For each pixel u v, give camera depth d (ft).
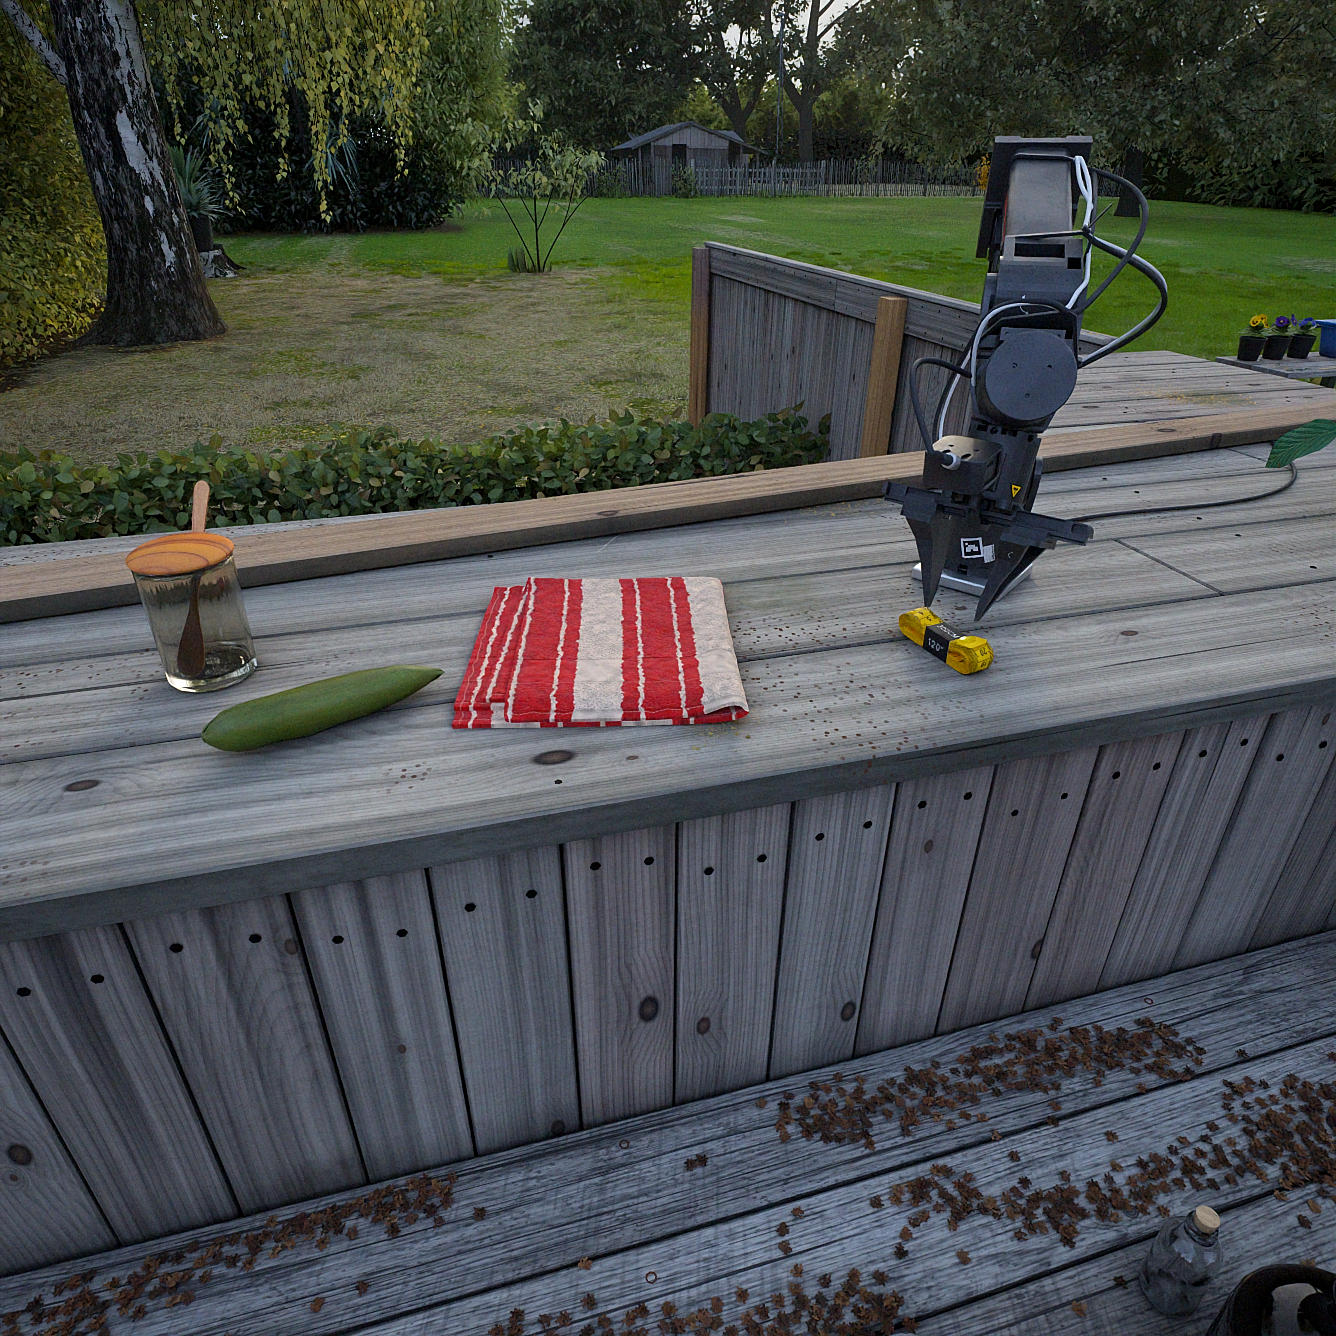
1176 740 2.457
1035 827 2.461
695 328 14.307
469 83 65.373
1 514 9.242
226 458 10.452
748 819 2.151
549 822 1.878
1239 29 77.196
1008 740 2.147
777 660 2.448
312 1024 2.077
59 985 1.832
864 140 156.365
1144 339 27.268
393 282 37.246
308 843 1.772
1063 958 2.814
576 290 35.680
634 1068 2.479
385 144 59.935
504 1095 2.385
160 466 9.415
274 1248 2.210
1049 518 2.283
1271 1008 2.868
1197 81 71.816
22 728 2.141
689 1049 2.510
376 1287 2.138
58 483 9.242
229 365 23.020
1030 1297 2.121
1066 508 3.600
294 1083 2.151
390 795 1.910
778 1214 2.297
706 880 2.210
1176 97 71.571
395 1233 2.244
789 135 157.486
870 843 2.307
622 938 2.222
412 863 1.830
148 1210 2.218
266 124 59.766
